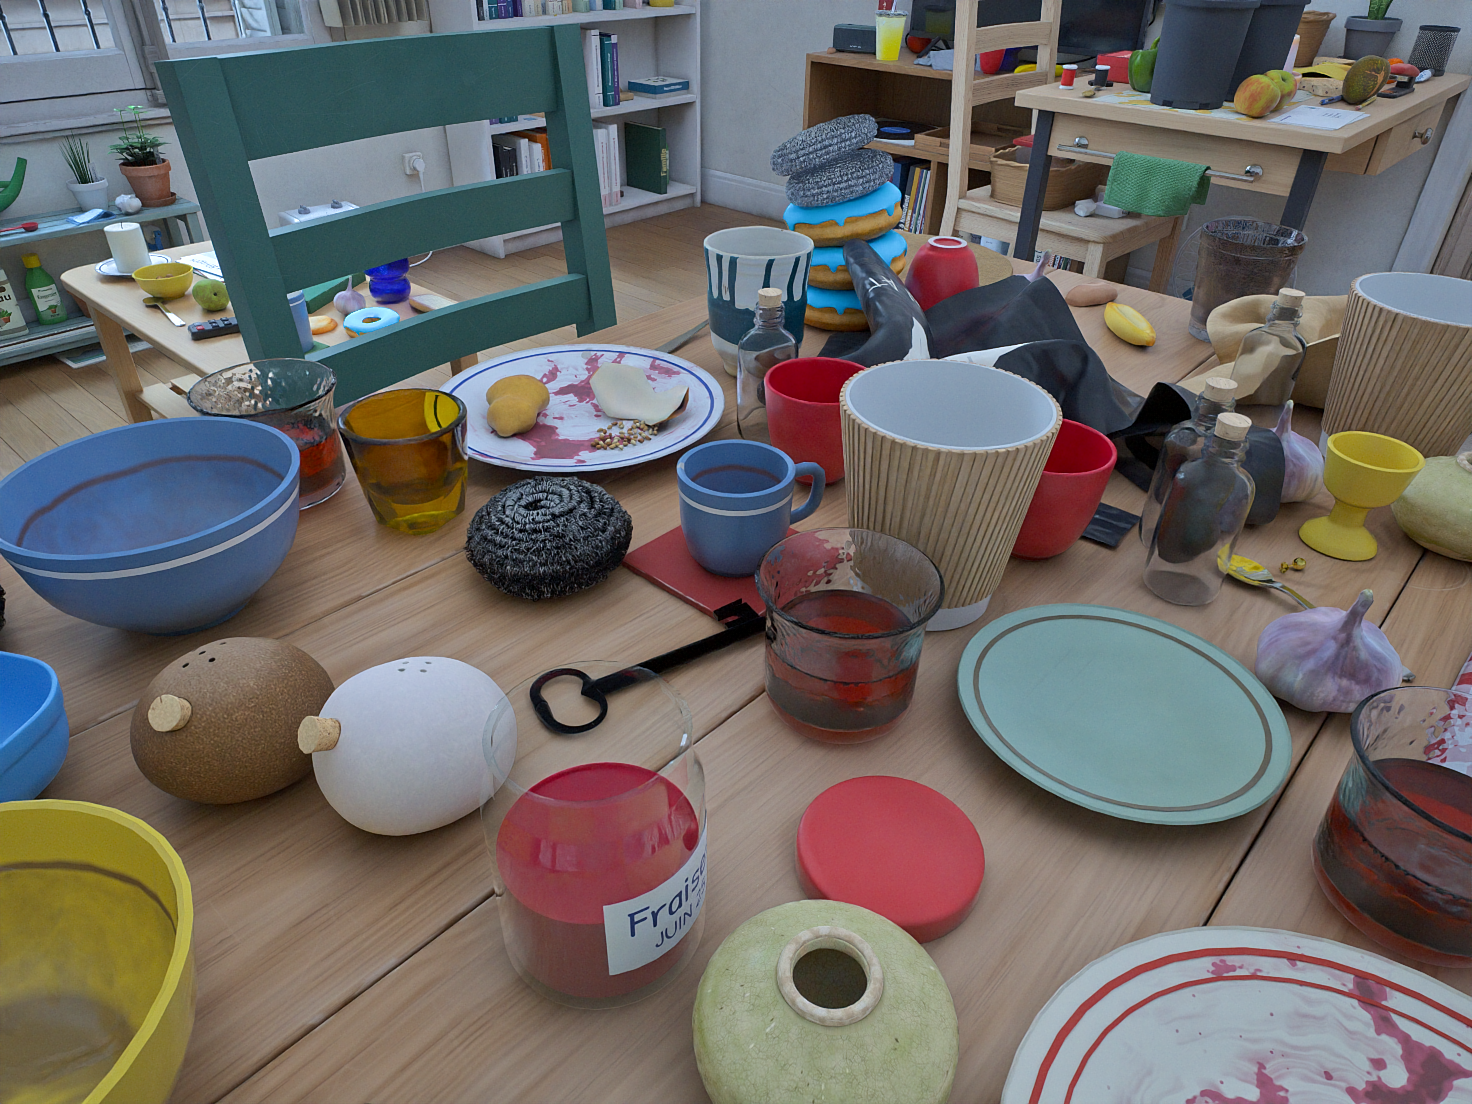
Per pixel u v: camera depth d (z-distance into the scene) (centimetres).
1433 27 227.8
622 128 384.3
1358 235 258.3
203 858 37.3
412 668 37.6
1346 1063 30.5
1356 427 62.5
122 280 195.7
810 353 79.7
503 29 94.5
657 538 55.5
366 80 86.1
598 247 108.6
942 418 51.6
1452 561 55.8
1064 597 52.2
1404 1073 30.1
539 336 280.9
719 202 402.7
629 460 60.1
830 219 78.0
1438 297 63.6
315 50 81.5
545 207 103.0
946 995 29.2
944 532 45.0
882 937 30.1
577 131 102.1
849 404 45.8
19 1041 30.2
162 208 261.7
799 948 28.9
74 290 192.7
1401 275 63.7
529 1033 31.8
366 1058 31.0
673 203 393.3
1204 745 42.0
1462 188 244.7
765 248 75.0
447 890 36.3
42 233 241.8
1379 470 52.1
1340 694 42.8
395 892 36.1
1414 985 31.6
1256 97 174.2
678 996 32.9
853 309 81.5
